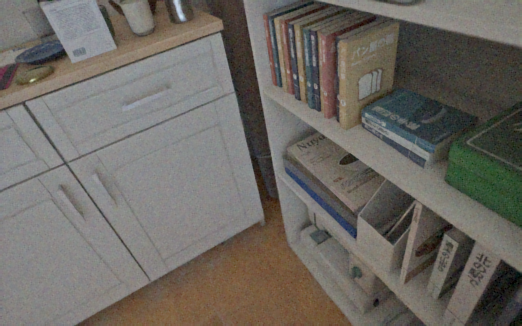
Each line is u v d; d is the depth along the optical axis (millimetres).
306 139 950
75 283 1016
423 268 687
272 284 1154
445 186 483
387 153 559
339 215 800
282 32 683
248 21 722
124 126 839
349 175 808
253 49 763
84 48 766
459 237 532
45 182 812
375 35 538
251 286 1162
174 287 1214
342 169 829
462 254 564
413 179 504
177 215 1079
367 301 965
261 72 796
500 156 410
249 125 1282
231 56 1141
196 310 1131
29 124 730
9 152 739
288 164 944
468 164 431
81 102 760
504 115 468
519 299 432
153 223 1046
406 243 656
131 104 784
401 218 658
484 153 419
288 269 1187
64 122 763
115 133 836
